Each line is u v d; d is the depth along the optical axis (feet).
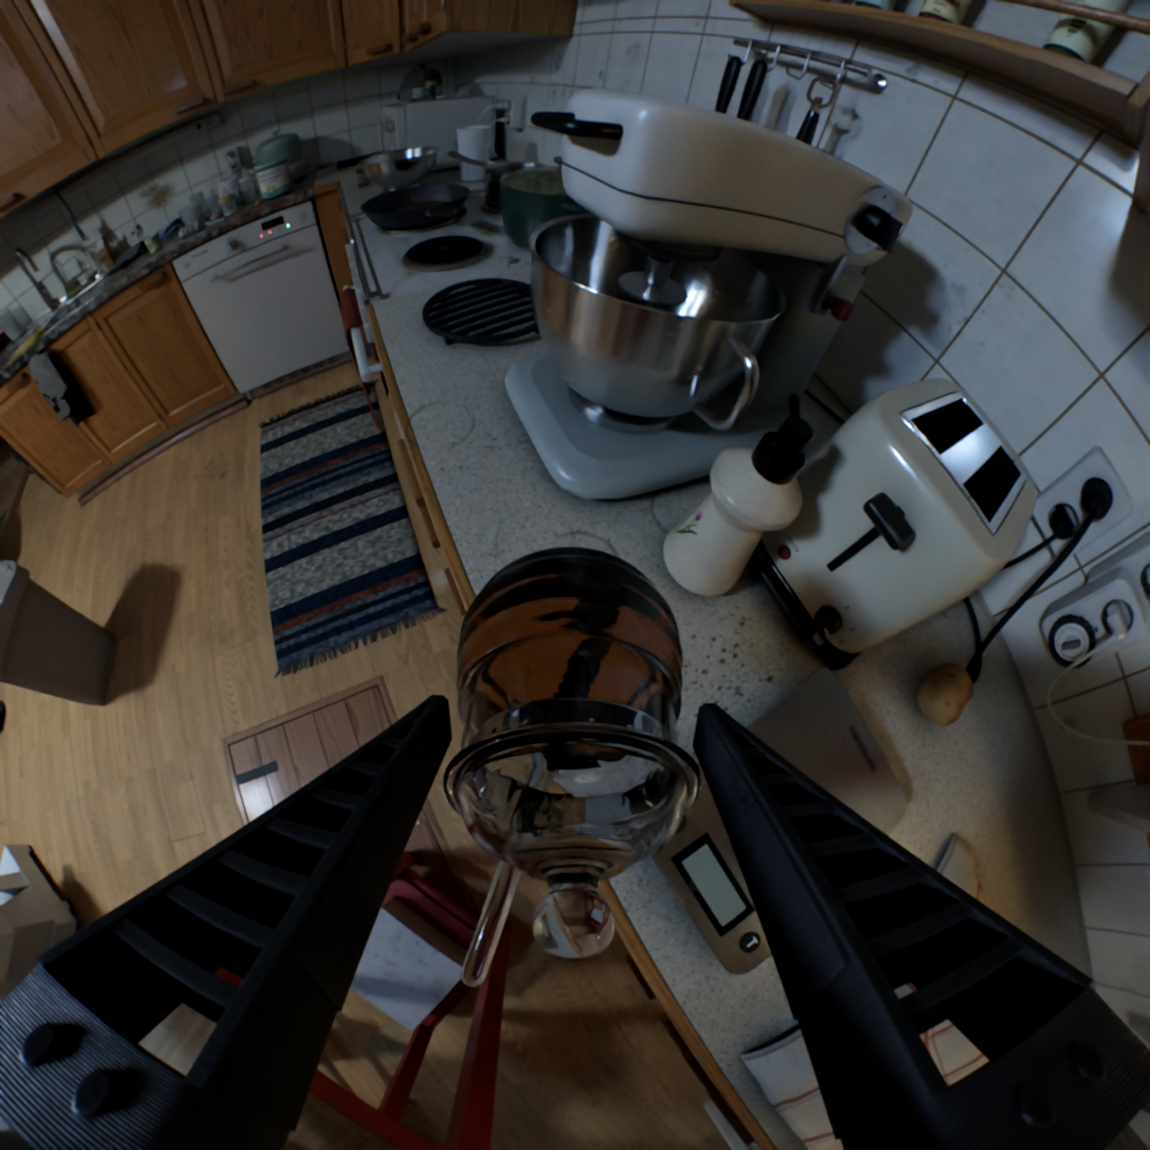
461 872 3.135
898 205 0.616
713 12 0.739
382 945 2.162
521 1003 2.641
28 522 3.691
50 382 2.198
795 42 0.645
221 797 3.013
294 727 3.451
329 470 4.679
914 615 0.789
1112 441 0.576
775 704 0.977
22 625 1.792
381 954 2.128
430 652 3.937
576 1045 2.468
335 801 0.204
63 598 3.386
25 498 3.866
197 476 4.481
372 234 2.177
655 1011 2.677
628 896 0.822
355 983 1.979
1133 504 0.555
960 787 0.976
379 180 2.313
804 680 1.009
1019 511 0.684
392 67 2.520
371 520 4.446
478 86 2.797
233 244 2.868
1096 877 0.651
